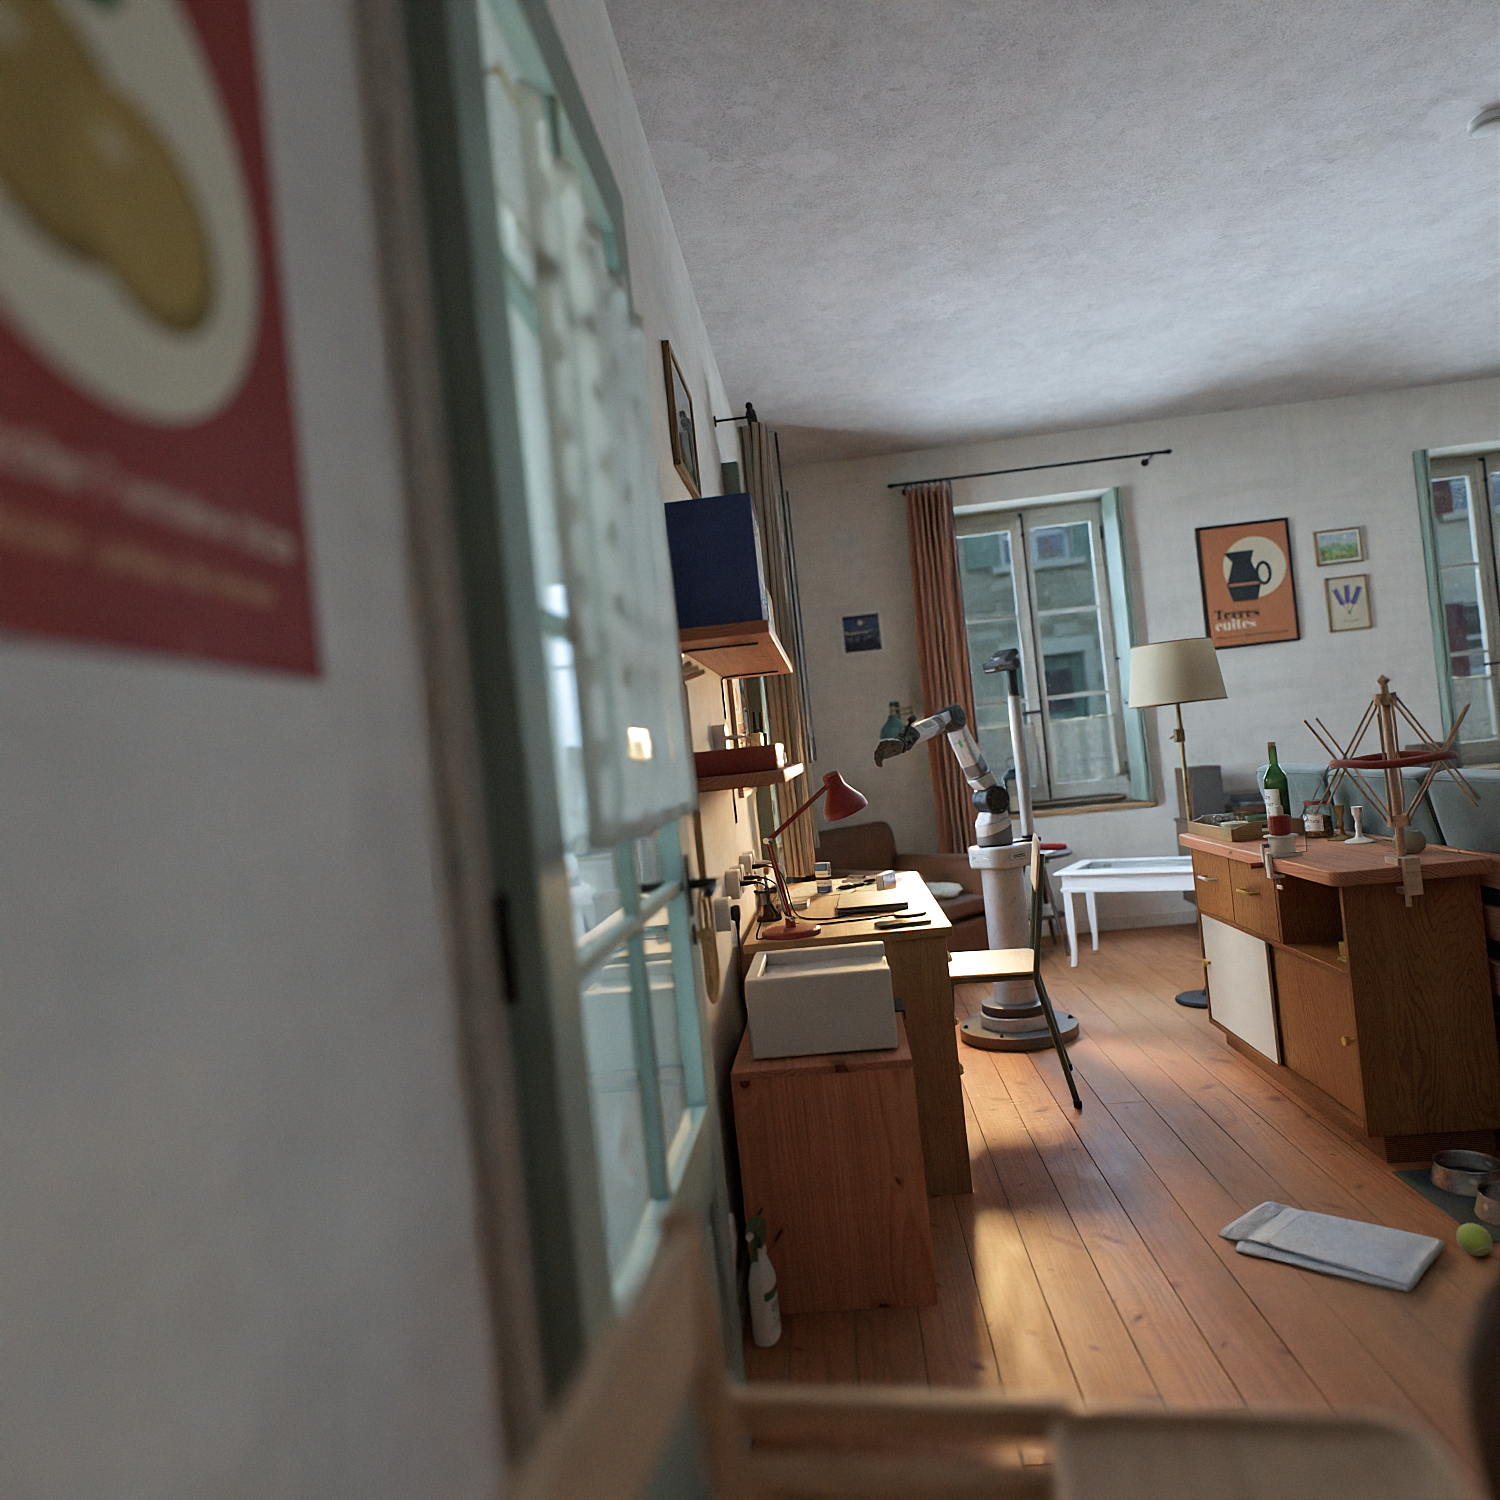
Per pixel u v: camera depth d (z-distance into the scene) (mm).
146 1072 516
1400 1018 2794
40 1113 447
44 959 459
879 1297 2361
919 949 2915
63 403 506
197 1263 539
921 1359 2148
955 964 3727
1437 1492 634
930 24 2623
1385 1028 2797
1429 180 3699
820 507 6502
